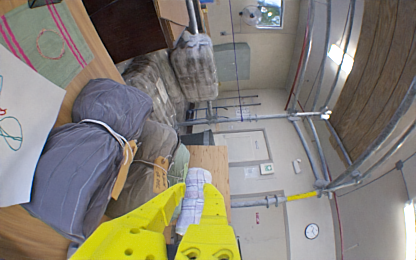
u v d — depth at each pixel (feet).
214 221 0.207
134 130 0.695
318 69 7.627
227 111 13.326
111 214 0.743
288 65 11.755
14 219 0.176
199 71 3.088
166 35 1.607
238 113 12.911
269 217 7.508
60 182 0.334
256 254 6.288
